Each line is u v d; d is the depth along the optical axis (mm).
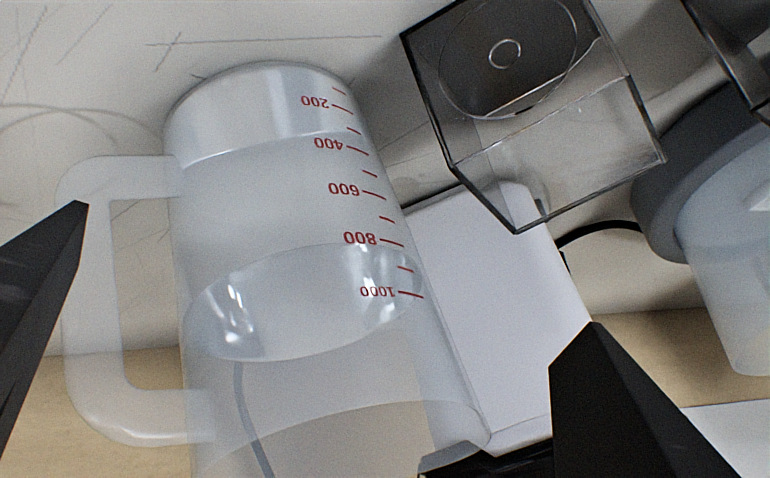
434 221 469
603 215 565
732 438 706
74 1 304
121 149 381
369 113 405
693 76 449
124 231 437
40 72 329
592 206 549
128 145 380
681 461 83
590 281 659
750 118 443
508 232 450
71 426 518
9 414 77
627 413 89
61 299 85
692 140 466
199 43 338
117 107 357
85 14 311
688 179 470
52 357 538
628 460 88
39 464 499
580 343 99
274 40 347
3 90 332
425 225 470
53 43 318
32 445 504
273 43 348
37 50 319
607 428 92
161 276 486
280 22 339
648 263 658
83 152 376
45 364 534
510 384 416
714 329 775
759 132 442
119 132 371
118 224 430
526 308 429
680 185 475
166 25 325
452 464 406
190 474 528
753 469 695
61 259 77
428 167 459
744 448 704
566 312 422
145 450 526
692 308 780
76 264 87
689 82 453
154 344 559
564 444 99
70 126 360
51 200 400
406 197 480
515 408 410
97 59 331
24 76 329
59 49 322
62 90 340
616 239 603
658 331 748
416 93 401
